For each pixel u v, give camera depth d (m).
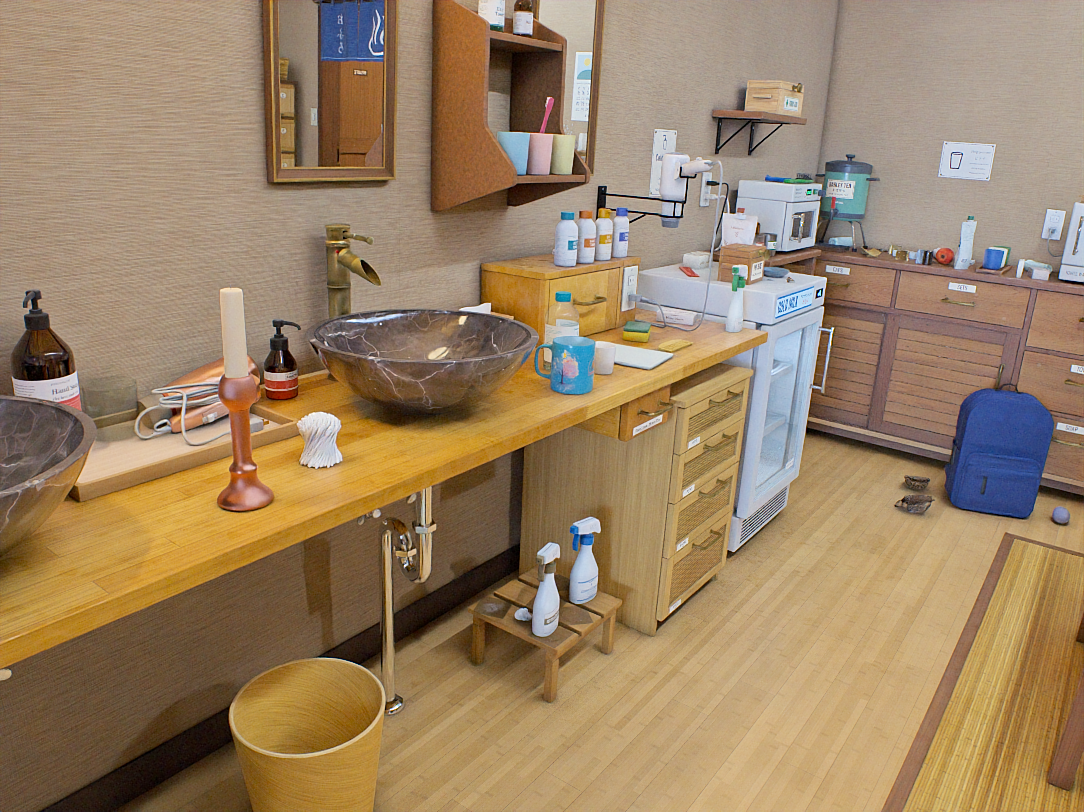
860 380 3.537
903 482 3.264
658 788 1.648
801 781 1.680
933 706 1.926
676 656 2.087
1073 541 2.808
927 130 3.512
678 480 2.022
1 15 1.091
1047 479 3.160
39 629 0.807
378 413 1.479
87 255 1.266
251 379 1.053
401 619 2.083
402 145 1.744
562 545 2.287
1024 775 1.708
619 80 2.346
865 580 2.498
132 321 1.351
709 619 2.258
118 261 1.309
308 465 1.230
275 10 1.408
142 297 1.356
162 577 0.912
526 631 1.897
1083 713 1.613
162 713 1.566
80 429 0.972
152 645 1.516
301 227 1.583
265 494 1.099
